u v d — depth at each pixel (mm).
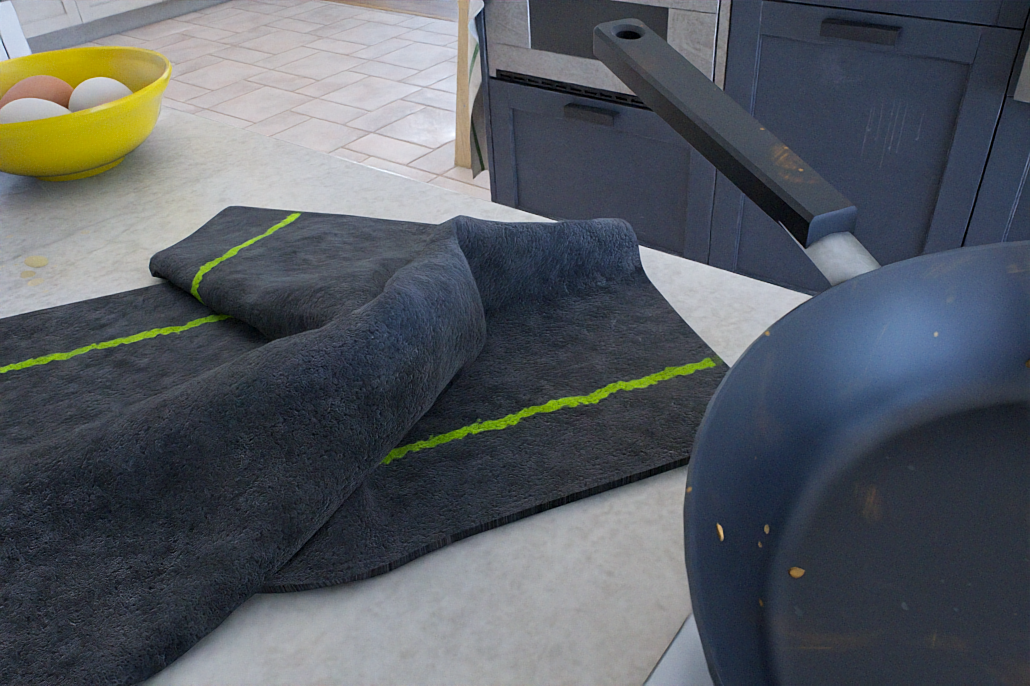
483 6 1874
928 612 220
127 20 4321
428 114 3170
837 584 228
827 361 263
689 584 175
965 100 1412
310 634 259
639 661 246
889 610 221
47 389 359
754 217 1770
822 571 232
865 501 252
